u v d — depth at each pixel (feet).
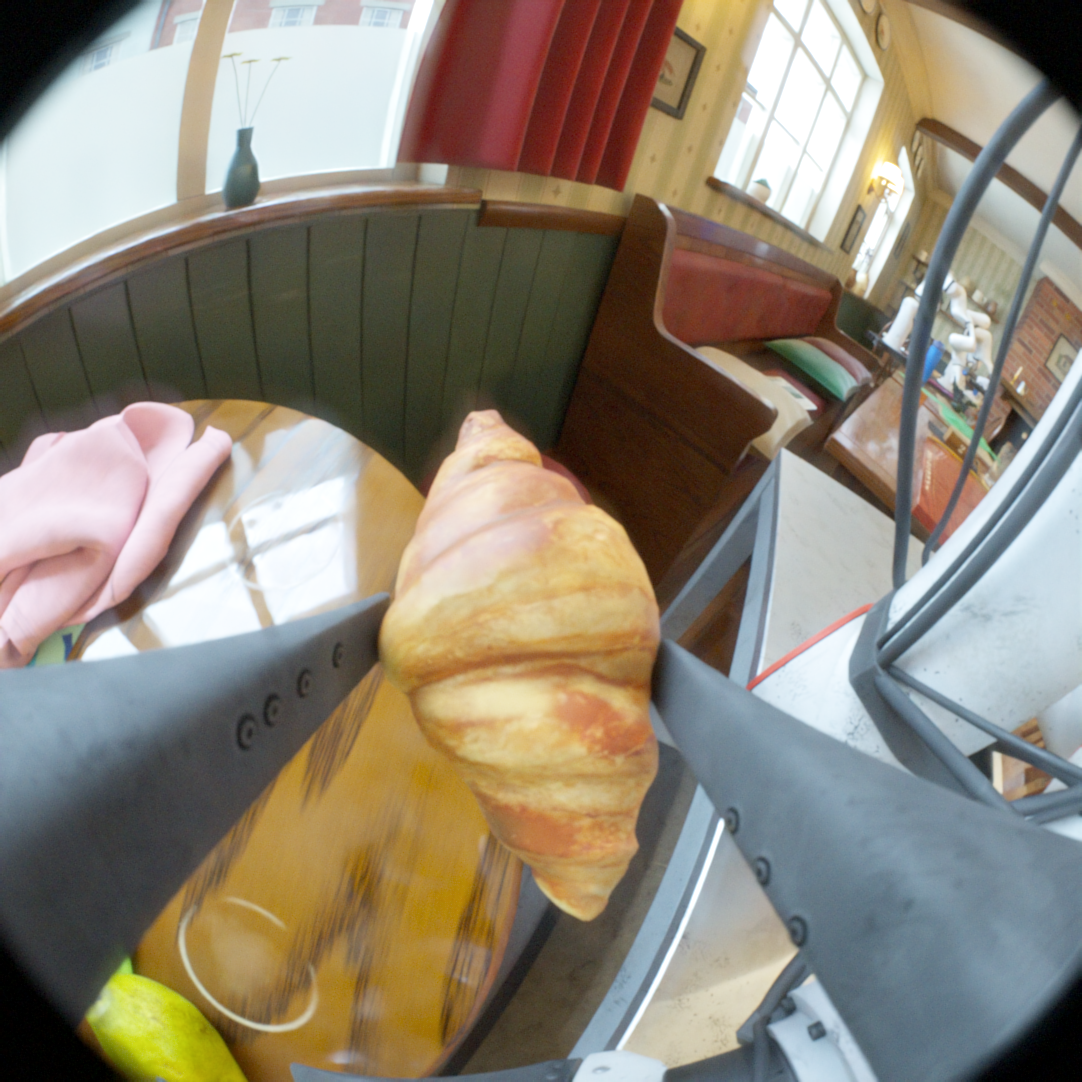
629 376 3.334
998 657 0.244
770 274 4.224
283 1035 0.252
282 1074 0.185
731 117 2.299
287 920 0.411
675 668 0.304
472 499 0.329
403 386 2.678
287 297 1.693
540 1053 1.070
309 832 0.523
